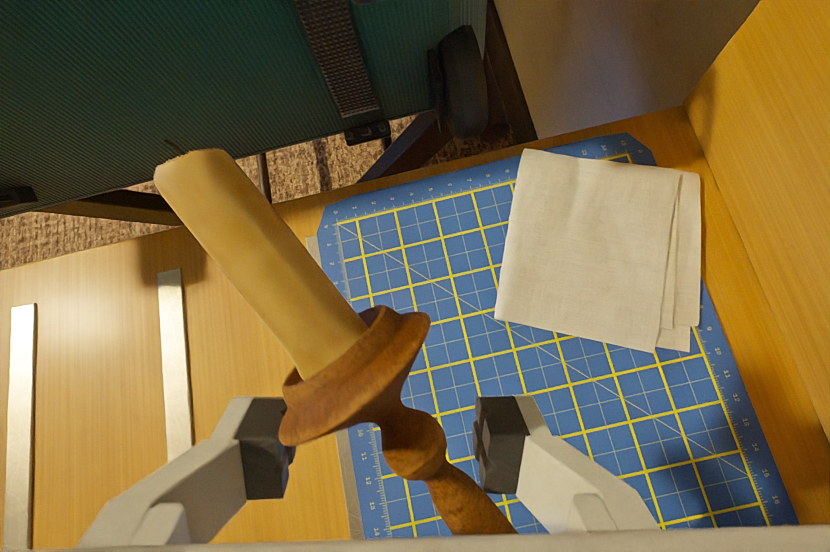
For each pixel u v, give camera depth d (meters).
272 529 0.242
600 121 0.496
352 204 0.285
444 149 0.868
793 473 0.229
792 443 0.232
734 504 0.225
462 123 0.267
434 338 0.259
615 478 0.088
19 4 0.181
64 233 0.892
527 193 0.270
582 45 0.498
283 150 0.898
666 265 0.255
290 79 0.253
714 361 0.243
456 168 0.288
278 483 0.100
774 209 0.229
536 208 0.268
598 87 0.482
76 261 0.294
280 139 0.304
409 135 0.386
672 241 0.258
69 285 0.290
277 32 0.221
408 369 0.087
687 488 0.228
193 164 0.080
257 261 0.084
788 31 0.198
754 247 0.249
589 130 0.287
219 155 0.084
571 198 0.269
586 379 0.246
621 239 0.260
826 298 0.210
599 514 0.080
